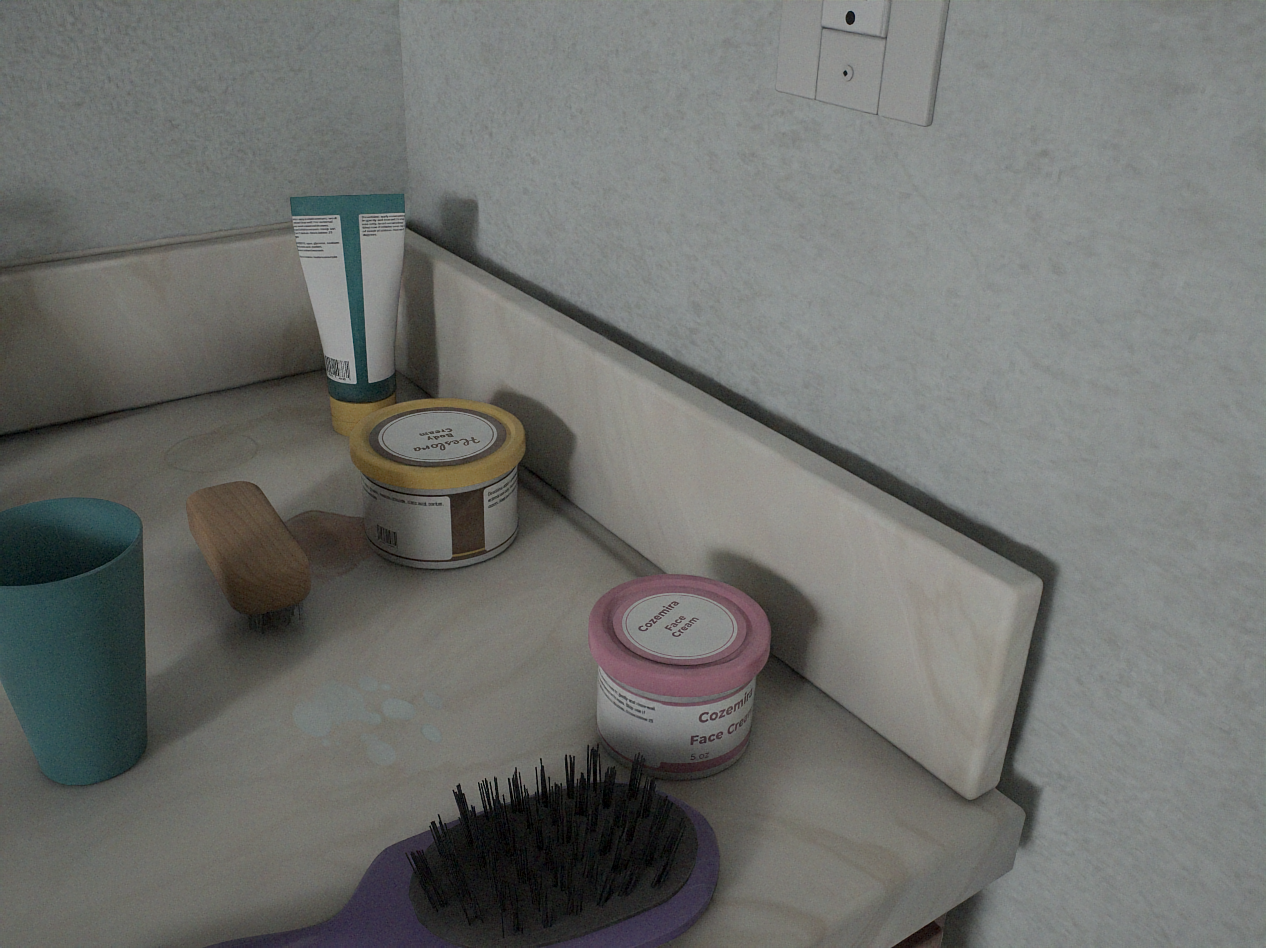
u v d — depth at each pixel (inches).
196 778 17.59
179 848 16.36
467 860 15.44
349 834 16.69
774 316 20.79
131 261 27.44
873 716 18.82
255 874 15.99
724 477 20.54
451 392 28.87
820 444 20.61
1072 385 16.11
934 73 16.57
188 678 19.69
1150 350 15.03
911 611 17.53
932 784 17.95
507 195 27.41
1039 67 15.35
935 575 16.95
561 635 21.09
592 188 24.47
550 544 23.85
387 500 22.35
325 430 28.19
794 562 19.52
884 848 16.76
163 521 24.20
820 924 15.55
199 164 28.26
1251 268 13.73
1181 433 14.96
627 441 22.84
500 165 27.34
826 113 18.61
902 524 17.42
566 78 24.28
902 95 17.07
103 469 26.11
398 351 30.94
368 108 30.12
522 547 23.71
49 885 15.71
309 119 29.36
